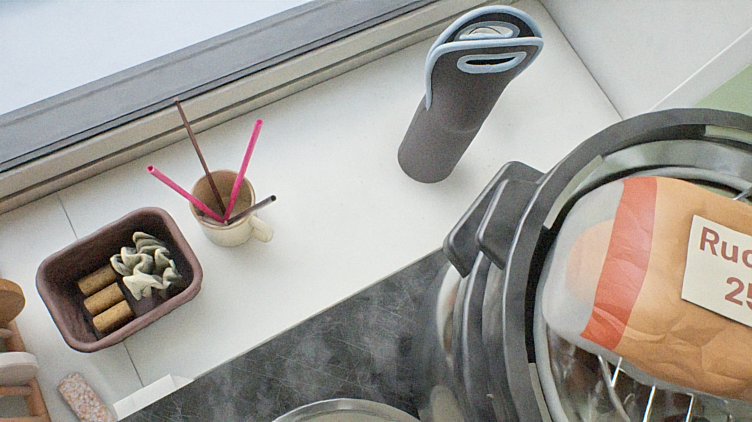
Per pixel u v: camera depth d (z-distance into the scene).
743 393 0.252
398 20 0.851
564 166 0.331
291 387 0.550
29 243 0.757
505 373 0.292
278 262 0.797
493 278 0.327
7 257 0.748
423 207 0.853
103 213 0.783
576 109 0.944
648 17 0.821
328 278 0.800
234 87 0.781
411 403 0.562
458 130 0.691
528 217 0.318
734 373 0.247
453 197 0.865
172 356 0.741
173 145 0.826
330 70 0.874
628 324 0.256
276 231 0.810
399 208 0.847
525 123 0.922
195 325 0.756
